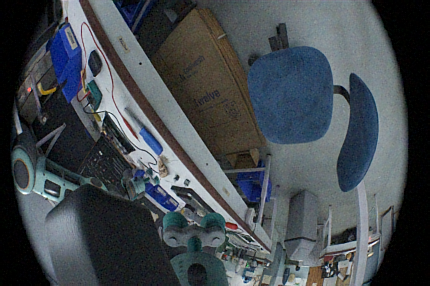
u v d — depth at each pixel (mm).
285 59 401
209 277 63
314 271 2813
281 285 3359
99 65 268
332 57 526
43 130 374
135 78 335
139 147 538
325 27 437
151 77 380
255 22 676
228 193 633
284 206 1985
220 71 818
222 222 147
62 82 256
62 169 174
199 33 693
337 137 835
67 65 236
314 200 1401
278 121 580
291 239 1266
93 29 199
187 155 451
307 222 1217
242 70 930
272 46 478
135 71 335
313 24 480
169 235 118
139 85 345
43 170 96
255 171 1459
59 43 194
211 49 739
